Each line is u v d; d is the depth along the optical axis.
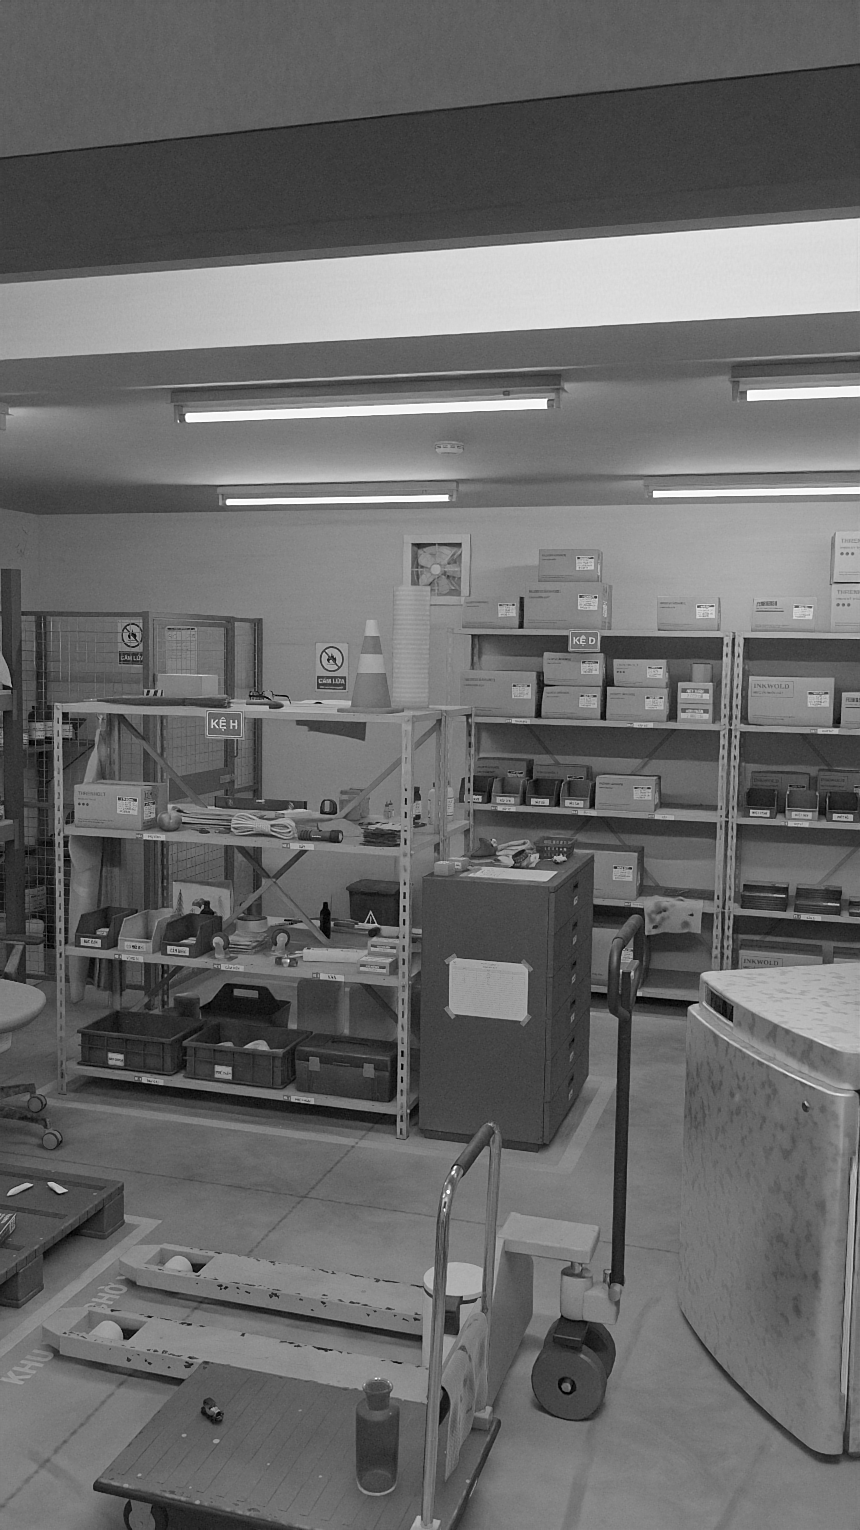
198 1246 3.962
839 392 3.439
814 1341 2.921
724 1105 3.249
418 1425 2.820
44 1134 4.701
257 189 0.611
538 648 7.104
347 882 7.550
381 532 7.313
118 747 5.559
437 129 0.584
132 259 0.668
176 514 7.675
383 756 7.421
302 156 0.604
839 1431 2.917
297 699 7.547
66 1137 4.815
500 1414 3.119
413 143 0.588
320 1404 2.893
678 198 0.565
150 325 2.272
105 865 5.614
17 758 6.481
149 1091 5.323
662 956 7.045
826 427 4.425
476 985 4.741
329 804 5.676
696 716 6.406
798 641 6.701
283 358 2.318
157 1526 2.635
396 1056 4.934
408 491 6.131
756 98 0.544
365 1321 3.454
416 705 5.312
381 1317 3.439
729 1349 3.234
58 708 5.119
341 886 7.563
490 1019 4.736
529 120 0.572
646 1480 2.880
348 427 4.582
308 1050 4.973
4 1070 5.554
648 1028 6.324
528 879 4.726
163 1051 5.164
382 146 0.592
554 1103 4.785
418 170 0.588
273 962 5.026
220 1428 2.798
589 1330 3.200
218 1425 2.809
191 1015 5.881
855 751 6.664
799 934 6.823
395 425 4.525
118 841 5.573
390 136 0.591
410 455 5.229
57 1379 3.237
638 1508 2.786
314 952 5.043
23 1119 4.709
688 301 2.003
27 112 0.643
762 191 0.554
